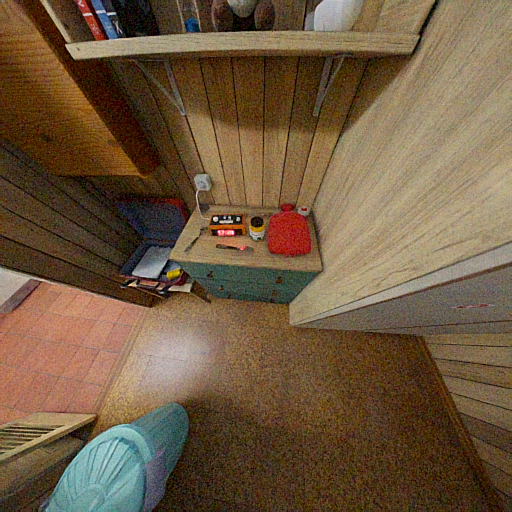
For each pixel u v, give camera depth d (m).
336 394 0.879
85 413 0.816
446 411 0.814
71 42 0.237
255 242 0.627
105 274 0.822
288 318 1.160
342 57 0.256
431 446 0.734
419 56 0.211
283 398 0.872
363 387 0.896
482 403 0.682
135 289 1.037
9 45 0.261
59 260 0.618
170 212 0.827
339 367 0.962
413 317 0.398
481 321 0.383
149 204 0.797
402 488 0.655
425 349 0.975
